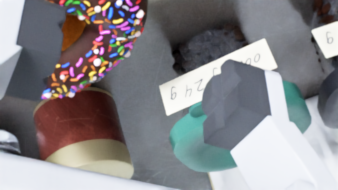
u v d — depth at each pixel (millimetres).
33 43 117
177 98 364
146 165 567
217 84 150
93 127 391
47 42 119
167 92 370
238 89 138
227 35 377
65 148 384
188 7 363
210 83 152
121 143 402
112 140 394
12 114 415
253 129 142
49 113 400
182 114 492
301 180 127
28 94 129
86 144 383
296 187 126
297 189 125
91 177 96
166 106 365
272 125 136
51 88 307
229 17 385
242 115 137
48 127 396
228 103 140
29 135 449
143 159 552
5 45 114
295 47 446
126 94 436
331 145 505
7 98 395
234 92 138
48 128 396
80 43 300
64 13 126
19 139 450
